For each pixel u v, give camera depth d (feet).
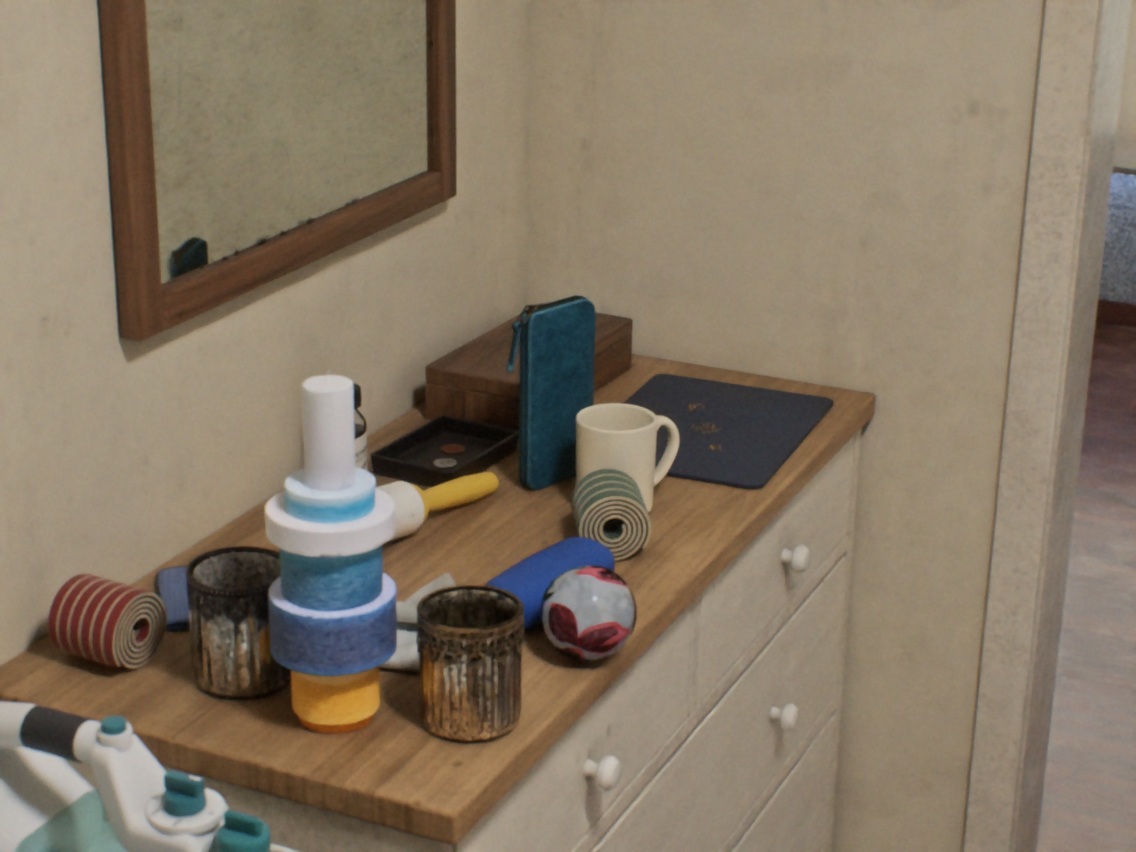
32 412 5.575
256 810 5.217
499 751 5.209
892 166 7.489
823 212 7.661
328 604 5.119
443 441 7.200
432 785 5.049
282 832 5.202
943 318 7.589
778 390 7.737
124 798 4.466
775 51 7.543
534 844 5.530
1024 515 7.648
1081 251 7.343
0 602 5.585
